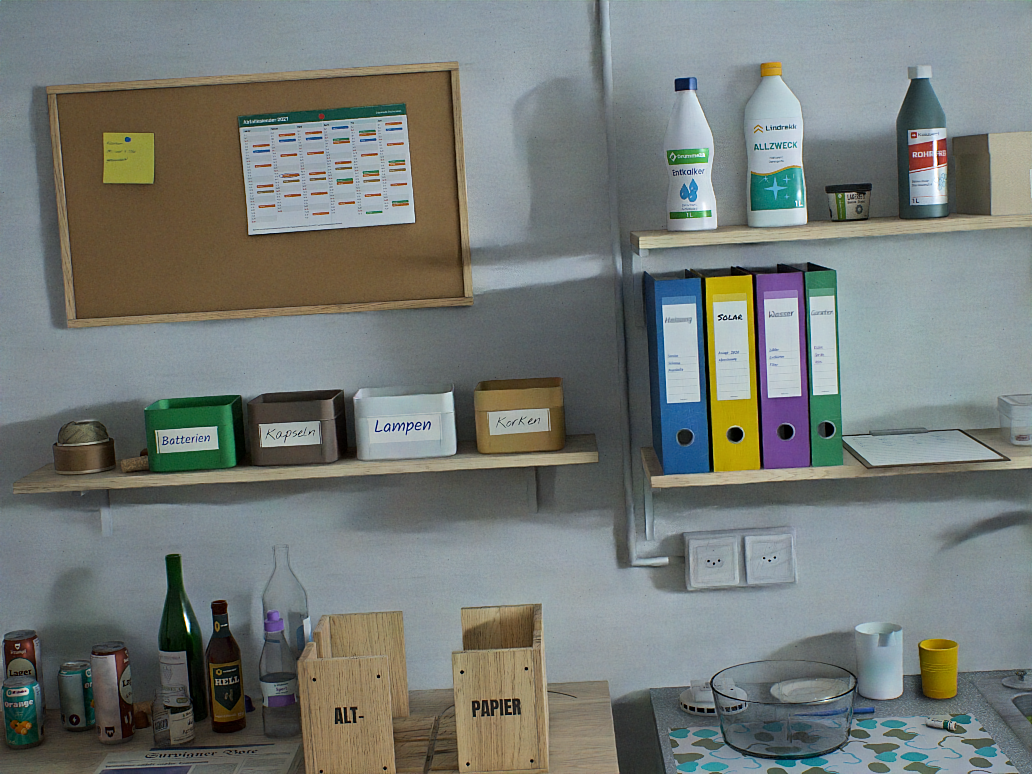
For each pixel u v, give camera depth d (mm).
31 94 2915
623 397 2943
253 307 2942
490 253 2935
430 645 3024
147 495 2998
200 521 3003
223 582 3016
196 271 2936
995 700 2832
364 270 2931
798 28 2879
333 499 2994
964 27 2875
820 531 2986
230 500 2997
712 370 2660
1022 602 2996
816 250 2925
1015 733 2674
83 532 3009
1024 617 2999
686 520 2988
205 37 2898
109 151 2912
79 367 2972
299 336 2959
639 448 2973
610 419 2968
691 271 2902
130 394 2976
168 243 2930
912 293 2932
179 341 2963
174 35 2898
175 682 2896
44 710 2953
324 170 2910
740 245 2927
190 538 3007
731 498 2982
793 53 2885
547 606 3011
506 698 2549
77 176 2919
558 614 3013
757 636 3012
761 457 2708
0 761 2768
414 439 2796
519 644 2811
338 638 2815
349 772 2567
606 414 2967
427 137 2901
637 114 2902
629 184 2917
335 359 2963
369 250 2926
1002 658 3009
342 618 2811
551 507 2989
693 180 2741
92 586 3020
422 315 2951
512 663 2542
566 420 2969
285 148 2906
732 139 2904
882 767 2558
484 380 2963
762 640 3012
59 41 2903
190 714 2787
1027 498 2973
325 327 2956
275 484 2992
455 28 2889
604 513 2989
